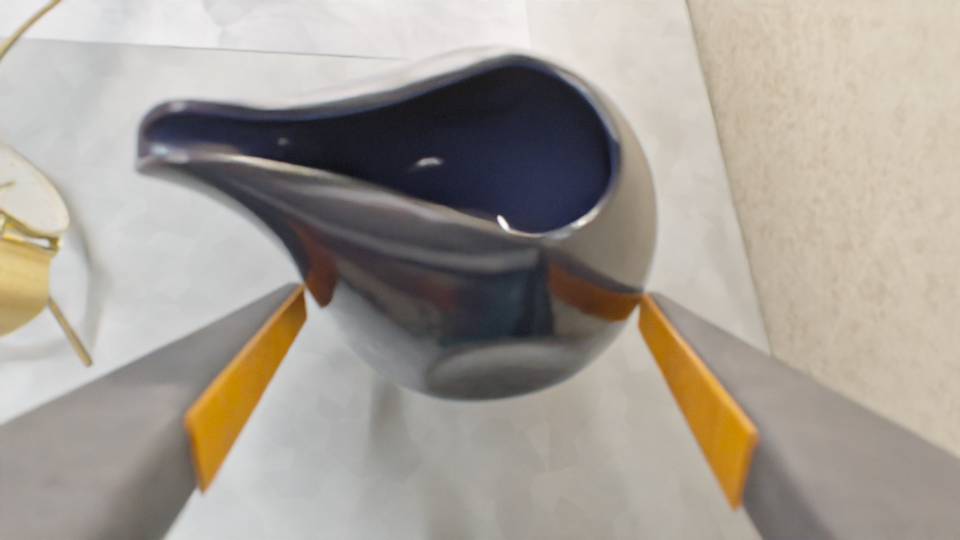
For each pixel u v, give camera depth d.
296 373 0.197
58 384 0.185
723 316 0.227
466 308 0.127
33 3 0.225
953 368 0.178
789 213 0.243
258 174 0.114
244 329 0.128
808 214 0.233
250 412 0.121
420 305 0.128
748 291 0.232
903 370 0.194
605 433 0.206
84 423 0.092
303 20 0.241
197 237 0.206
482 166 0.210
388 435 0.195
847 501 0.078
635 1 0.271
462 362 0.143
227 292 0.202
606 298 0.134
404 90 0.127
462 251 0.122
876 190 0.202
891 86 0.195
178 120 0.118
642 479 0.202
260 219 0.120
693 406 0.119
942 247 0.180
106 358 0.189
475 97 0.173
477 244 0.121
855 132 0.210
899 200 0.194
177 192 0.210
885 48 0.197
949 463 0.086
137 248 0.202
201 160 0.111
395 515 0.187
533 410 0.204
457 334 0.131
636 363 0.215
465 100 0.175
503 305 0.126
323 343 0.201
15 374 0.184
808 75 0.231
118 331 0.193
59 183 0.205
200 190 0.116
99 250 0.200
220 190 0.115
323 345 0.201
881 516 0.075
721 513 0.203
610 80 0.255
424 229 0.121
